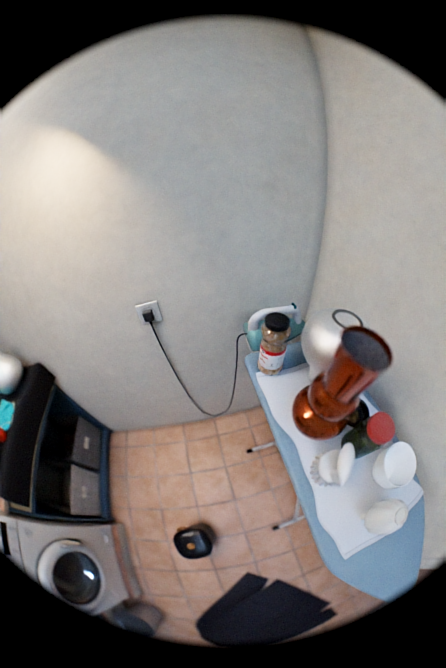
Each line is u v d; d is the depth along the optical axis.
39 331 0.488
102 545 0.304
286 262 0.610
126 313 0.581
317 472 0.306
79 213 0.324
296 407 0.360
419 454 0.224
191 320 0.675
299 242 0.567
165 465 0.985
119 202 0.353
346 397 0.245
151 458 1.016
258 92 0.189
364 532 0.142
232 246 0.531
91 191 0.299
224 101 0.211
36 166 0.149
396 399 0.352
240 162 0.360
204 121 0.254
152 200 0.381
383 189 0.248
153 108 0.187
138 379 0.814
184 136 0.277
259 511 0.729
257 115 0.254
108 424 1.067
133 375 0.788
